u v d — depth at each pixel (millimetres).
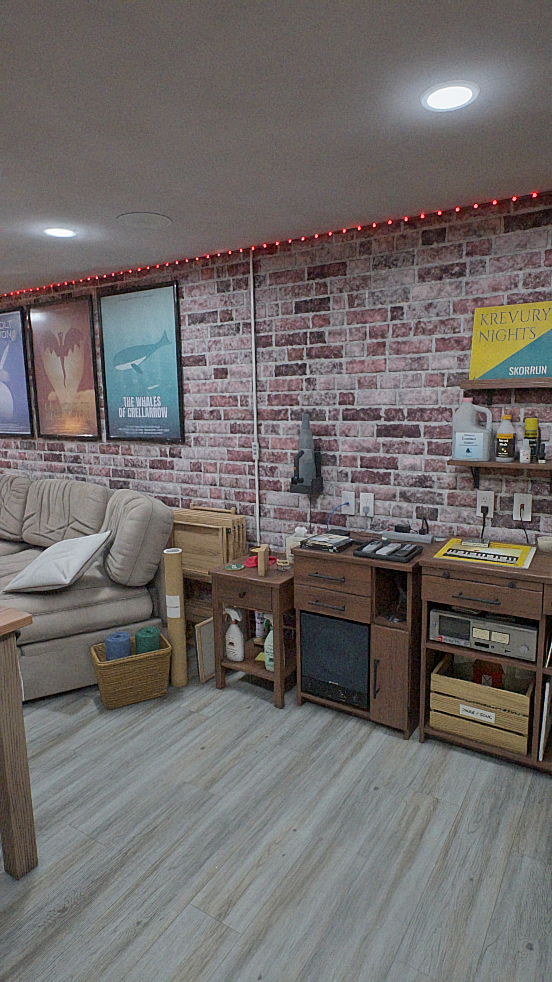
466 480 2498
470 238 2348
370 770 2165
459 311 2408
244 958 1450
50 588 2645
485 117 1578
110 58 1270
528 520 2378
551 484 2278
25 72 1318
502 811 1940
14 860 1689
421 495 2618
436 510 2592
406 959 1439
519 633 2070
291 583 2612
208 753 2288
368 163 1876
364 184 2062
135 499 2838
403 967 1419
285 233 2664
